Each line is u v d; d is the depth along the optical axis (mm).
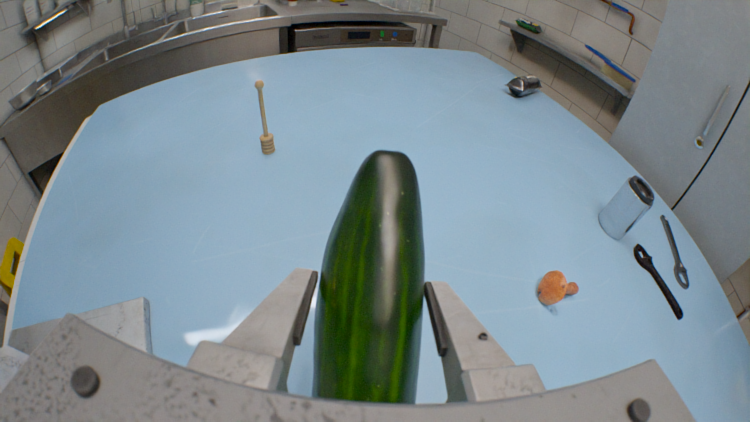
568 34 936
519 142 487
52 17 464
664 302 269
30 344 120
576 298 272
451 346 70
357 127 447
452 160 415
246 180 342
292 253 280
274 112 460
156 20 977
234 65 623
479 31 1427
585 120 1041
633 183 294
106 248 244
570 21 892
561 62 1043
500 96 637
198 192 320
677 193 465
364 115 476
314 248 287
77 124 713
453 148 437
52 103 560
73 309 182
